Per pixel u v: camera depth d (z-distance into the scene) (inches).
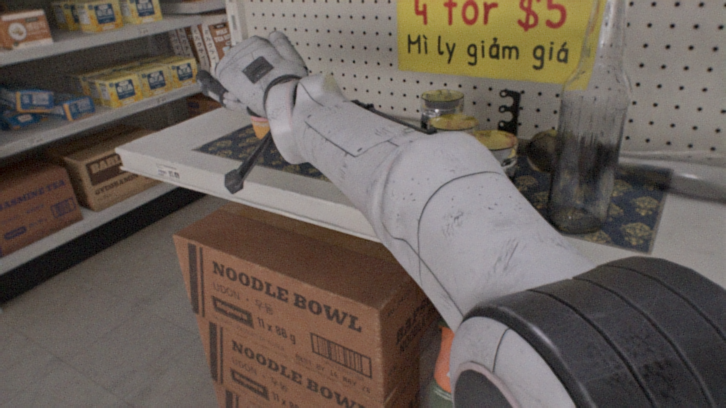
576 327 6.63
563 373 6.25
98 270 84.39
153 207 96.55
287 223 36.67
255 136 33.52
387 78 35.16
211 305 37.39
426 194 10.16
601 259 19.13
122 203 90.10
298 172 27.90
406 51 33.45
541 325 6.70
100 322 72.46
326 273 30.96
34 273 80.31
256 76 25.27
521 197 10.04
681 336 6.55
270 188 26.52
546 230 9.12
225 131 34.88
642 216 21.65
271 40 27.08
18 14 71.28
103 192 87.50
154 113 111.04
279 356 35.20
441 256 9.64
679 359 6.34
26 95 74.10
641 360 6.27
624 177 25.02
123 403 59.20
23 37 72.38
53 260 82.44
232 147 31.95
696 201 22.57
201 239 35.44
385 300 28.34
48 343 69.17
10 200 75.26
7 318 74.52
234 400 42.03
